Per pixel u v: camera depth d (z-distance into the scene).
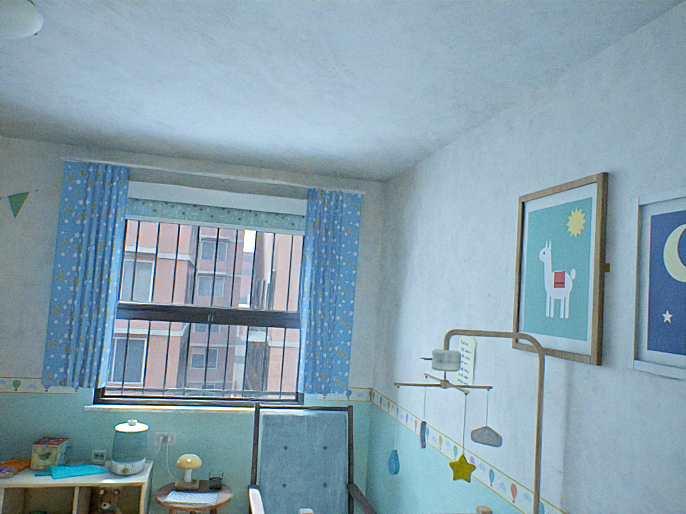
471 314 2.210
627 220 1.412
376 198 3.520
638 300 1.339
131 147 3.083
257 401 3.325
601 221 1.481
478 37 1.537
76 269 2.958
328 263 3.252
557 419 1.621
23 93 2.296
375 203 3.517
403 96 2.019
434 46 1.609
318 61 1.768
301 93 2.061
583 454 1.500
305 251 3.271
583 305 1.534
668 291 1.254
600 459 1.435
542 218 1.764
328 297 3.231
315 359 3.215
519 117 1.979
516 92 1.909
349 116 2.285
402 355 2.954
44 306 3.048
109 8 1.524
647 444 1.290
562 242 1.651
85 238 2.961
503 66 1.711
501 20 1.439
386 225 3.438
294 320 3.386
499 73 1.764
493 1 1.352
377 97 2.047
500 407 1.936
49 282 3.061
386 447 3.081
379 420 3.244
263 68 1.855
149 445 3.129
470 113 2.149
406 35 1.554
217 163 3.306
